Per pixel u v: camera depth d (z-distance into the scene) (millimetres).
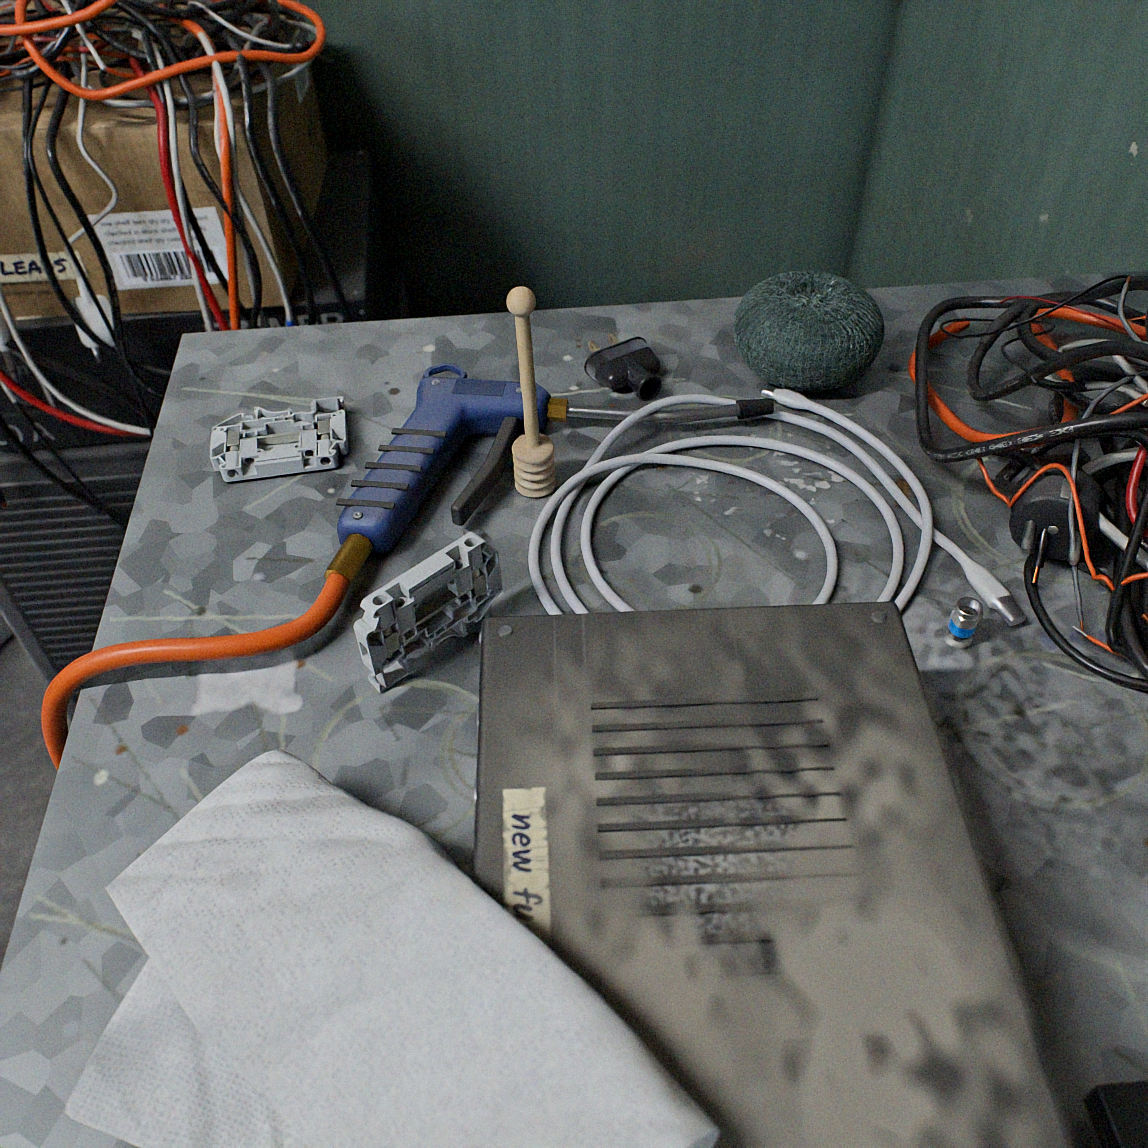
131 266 860
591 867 314
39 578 1076
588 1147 245
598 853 317
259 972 316
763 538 498
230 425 546
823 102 1126
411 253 1210
